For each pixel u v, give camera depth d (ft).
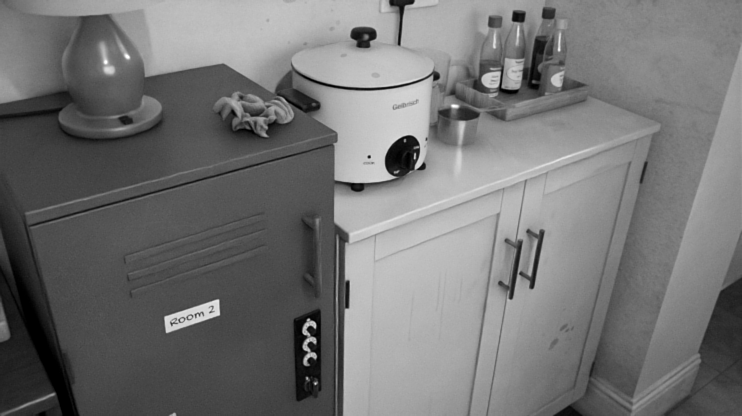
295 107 3.167
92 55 2.683
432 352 4.167
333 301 3.400
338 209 3.406
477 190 3.648
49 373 3.346
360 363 3.748
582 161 4.226
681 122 4.531
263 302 3.116
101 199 2.413
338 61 3.426
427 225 3.585
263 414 3.447
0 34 3.056
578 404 6.007
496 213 3.913
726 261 5.509
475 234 3.909
